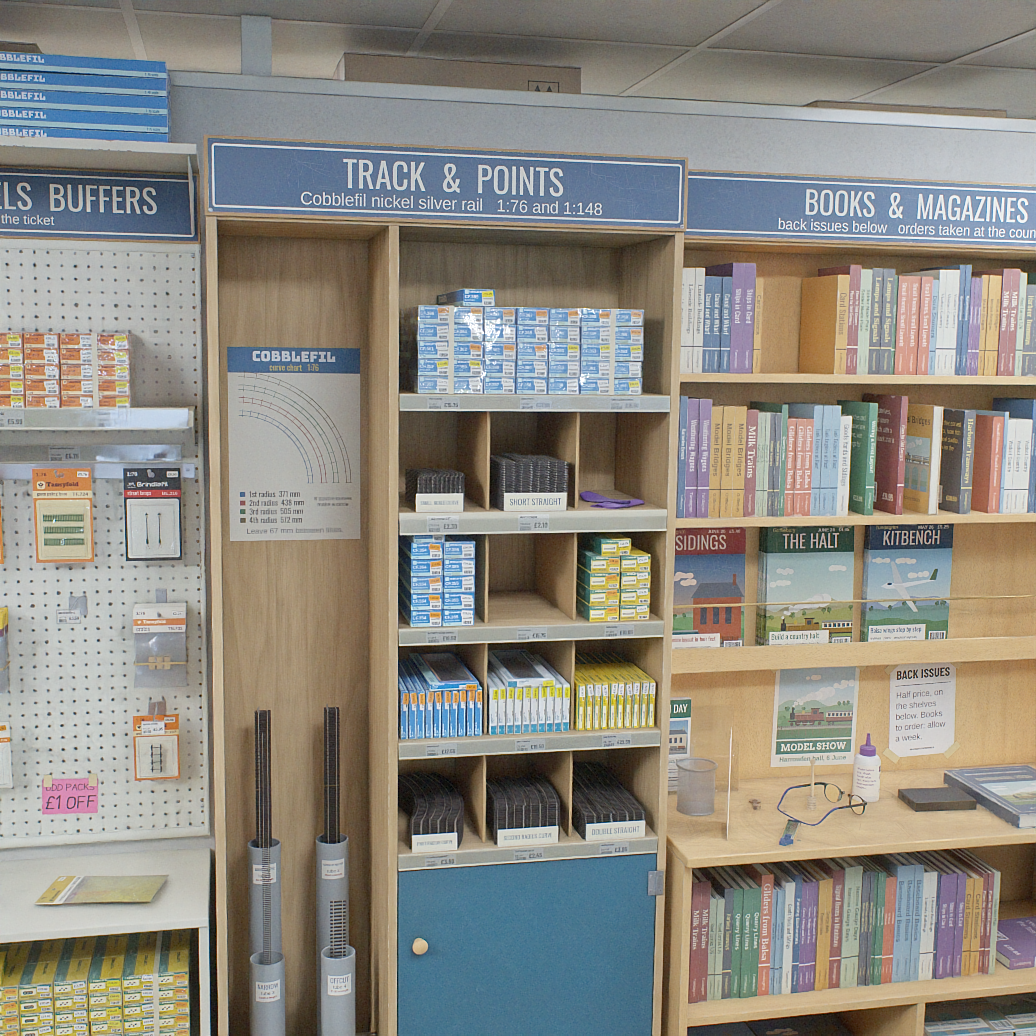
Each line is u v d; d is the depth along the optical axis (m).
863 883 2.801
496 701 2.579
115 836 2.773
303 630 2.822
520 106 2.790
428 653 2.789
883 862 2.881
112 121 2.445
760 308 2.749
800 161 2.937
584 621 2.593
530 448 2.878
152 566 2.721
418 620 2.517
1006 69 3.084
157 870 2.714
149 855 2.792
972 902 2.869
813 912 2.788
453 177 2.404
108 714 2.739
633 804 2.710
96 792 2.753
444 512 2.488
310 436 2.773
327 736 2.751
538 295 2.840
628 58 3.037
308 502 2.789
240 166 2.322
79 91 2.426
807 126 2.931
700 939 2.737
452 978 2.609
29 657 2.691
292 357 2.744
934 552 3.091
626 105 2.838
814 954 2.801
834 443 2.822
